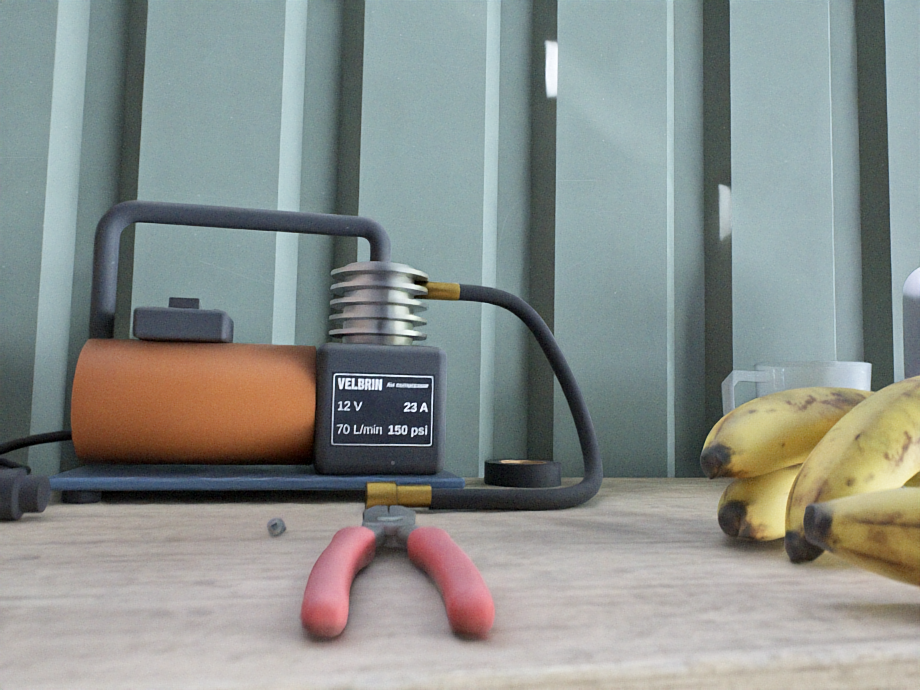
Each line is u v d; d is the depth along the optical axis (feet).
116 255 1.691
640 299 2.543
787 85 2.729
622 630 0.713
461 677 0.589
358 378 1.645
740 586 0.902
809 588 0.899
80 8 2.278
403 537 1.019
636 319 2.534
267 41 2.341
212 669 0.587
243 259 2.276
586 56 2.568
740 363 2.605
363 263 1.747
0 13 2.182
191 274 2.241
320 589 0.676
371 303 1.723
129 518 1.313
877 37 2.853
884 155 2.808
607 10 2.598
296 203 2.383
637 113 2.593
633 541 1.192
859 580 0.948
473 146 2.458
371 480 1.589
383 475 1.650
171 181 2.248
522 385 2.508
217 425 1.591
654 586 0.893
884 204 2.795
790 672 0.646
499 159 2.550
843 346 2.781
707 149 2.710
